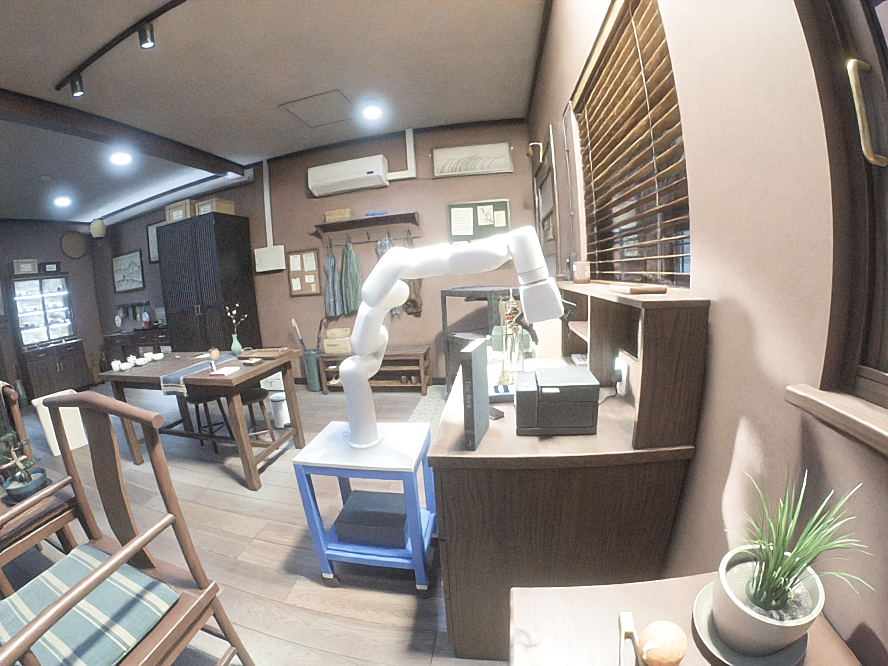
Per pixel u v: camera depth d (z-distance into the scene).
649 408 0.632
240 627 0.942
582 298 1.386
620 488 0.676
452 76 2.268
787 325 0.376
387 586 1.184
